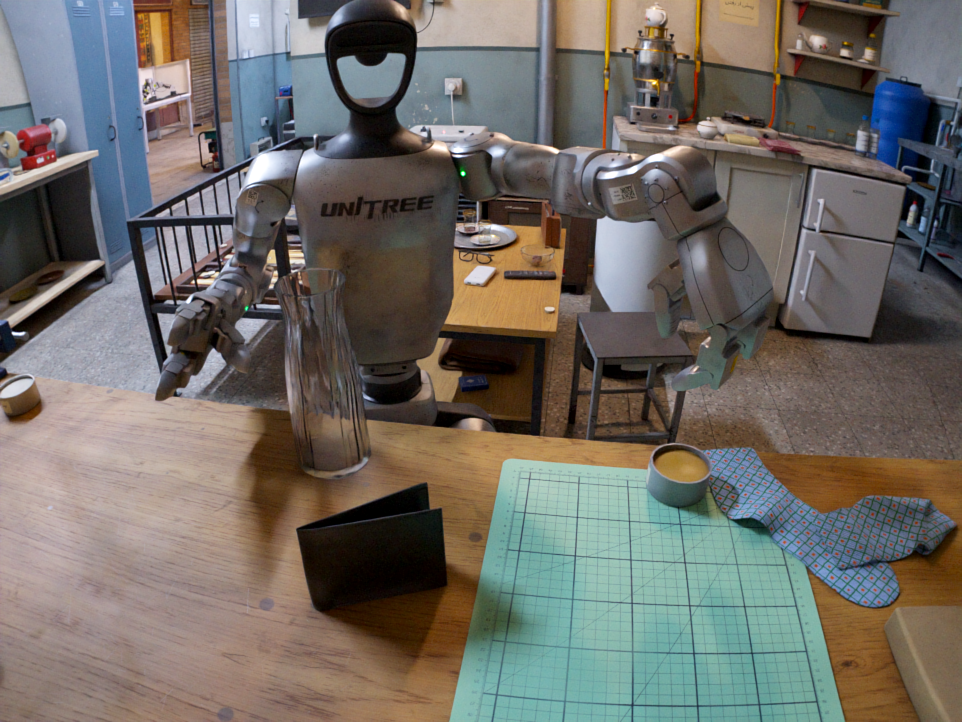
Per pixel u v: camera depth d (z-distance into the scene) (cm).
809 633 43.6
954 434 203.3
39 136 264.2
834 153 252.2
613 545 54.1
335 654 43.7
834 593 47.2
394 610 47.9
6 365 246.8
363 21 61.0
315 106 310.1
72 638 41.3
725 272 45.2
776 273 265.0
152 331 208.2
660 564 51.8
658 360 173.2
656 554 52.9
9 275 298.3
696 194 45.0
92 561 49.2
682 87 279.0
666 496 58.0
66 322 287.9
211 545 52.9
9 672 37.8
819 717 36.5
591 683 41.5
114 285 331.2
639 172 47.5
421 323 82.1
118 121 326.7
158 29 888.0
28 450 62.9
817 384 237.9
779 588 48.3
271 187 71.5
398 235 74.0
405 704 40.1
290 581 50.0
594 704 39.9
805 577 49.0
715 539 54.1
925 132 432.6
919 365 252.5
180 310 54.7
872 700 37.3
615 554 53.1
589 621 46.7
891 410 219.8
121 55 313.2
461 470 63.7
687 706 39.0
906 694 37.3
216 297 67.6
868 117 246.1
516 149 70.0
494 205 292.2
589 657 43.6
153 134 905.0
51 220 329.4
